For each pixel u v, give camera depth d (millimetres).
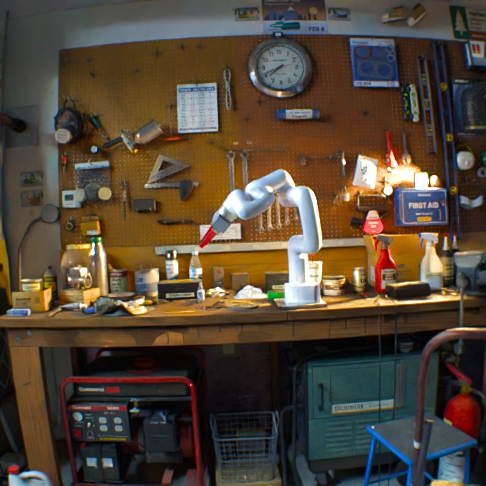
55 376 2317
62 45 2261
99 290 1946
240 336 1597
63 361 2314
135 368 1823
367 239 2113
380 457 1745
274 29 2271
